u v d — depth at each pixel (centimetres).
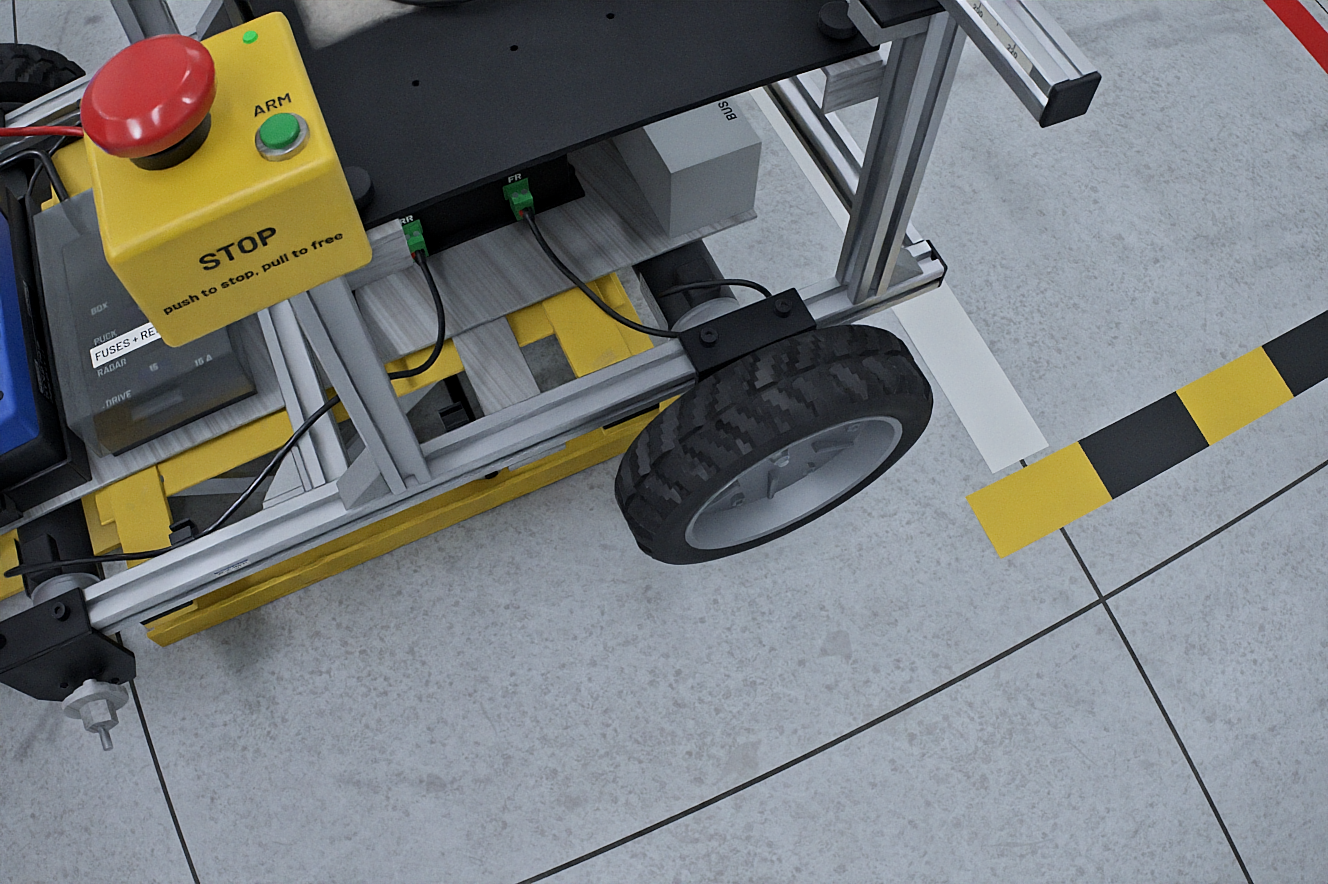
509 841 64.2
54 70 64.7
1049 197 83.4
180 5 92.3
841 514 72.8
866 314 57.6
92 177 27.9
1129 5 93.0
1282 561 71.4
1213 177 84.9
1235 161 85.7
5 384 47.6
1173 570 71.2
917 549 71.8
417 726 67.0
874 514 72.8
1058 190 83.7
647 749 66.6
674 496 52.6
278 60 29.3
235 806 64.5
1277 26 93.2
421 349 58.1
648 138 55.7
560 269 57.5
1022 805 65.0
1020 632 69.6
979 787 65.5
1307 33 93.1
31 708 66.5
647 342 76.8
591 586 70.7
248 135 28.2
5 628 48.2
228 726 66.6
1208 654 68.7
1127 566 71.3
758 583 70.9
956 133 85.8
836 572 71.2
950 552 71.8
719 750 66.6
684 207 57.7
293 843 63.7
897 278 55.9
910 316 78.8
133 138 25.7
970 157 84.8
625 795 65.4
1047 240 81.8
